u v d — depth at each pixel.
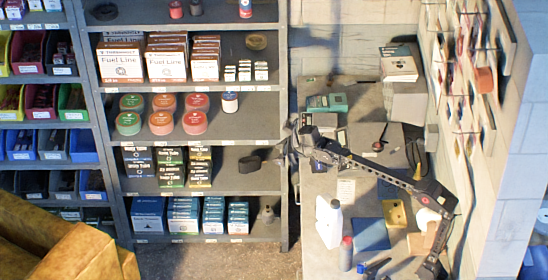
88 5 3.470
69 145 3.985
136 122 3.826
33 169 3.950
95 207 4.496
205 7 3.439
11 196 3.844
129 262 3.557
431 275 2.948
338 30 3.909
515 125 2.257
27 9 3.422
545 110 2.213
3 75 3.552
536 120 2.239
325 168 3.582
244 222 4.263
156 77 3.584
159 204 4.257
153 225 4.289
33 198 4.128
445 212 2.698
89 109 3.671
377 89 4.010
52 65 3.503
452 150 3.123
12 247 3.792
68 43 3.718
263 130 3.856
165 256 4.380
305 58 4.029
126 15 3.405
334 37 3.939
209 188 4.071
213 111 3.966
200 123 3.814
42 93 3.833
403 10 3.826
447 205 2.718
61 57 3.558
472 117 2.782
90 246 3.291
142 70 3.576
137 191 4.063
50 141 4.051
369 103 3.931
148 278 4.270
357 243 3.268
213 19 3.370
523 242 2.615
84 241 3.311
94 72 3.521
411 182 2.759
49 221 3.718
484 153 2.544
